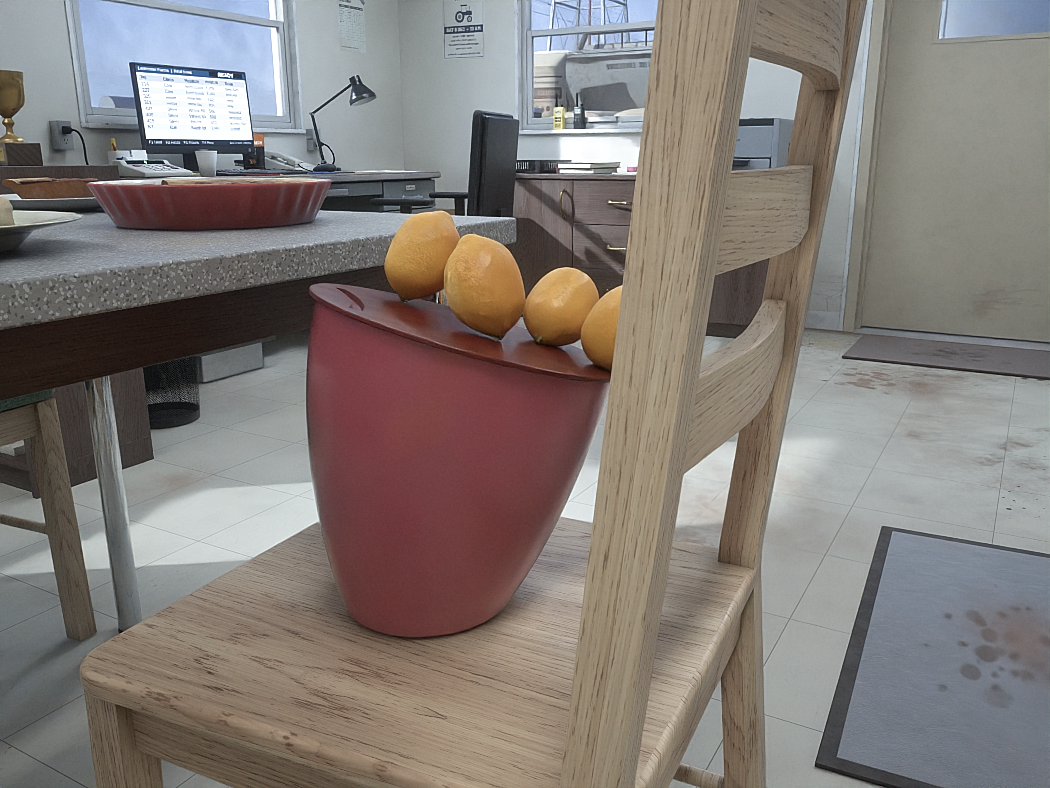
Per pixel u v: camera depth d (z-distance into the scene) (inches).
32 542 75.94
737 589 30.19
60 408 86.43
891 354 143.70
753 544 31.49
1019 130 147.60
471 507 24.57
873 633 60.58
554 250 171.49
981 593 66.03
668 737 22.65
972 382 127.90
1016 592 66.17
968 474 91.33
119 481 58.42
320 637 27.27
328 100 168.47
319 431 25.57
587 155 182.89
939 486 88.07
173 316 28.29
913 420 109.82
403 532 24.88
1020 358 140.64
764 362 23.25
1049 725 50.80
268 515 81.48
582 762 18.87
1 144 81.46
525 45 185.43
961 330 159.07
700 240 15.07
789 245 21.82
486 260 25.60
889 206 160.30
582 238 167.88
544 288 28.86
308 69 176.40
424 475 24.05
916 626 61.46
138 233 33.90
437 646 26.75
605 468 16.93
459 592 26.10
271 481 89.96
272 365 139.51
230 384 128.03
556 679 25.05
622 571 17.31
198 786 46.54
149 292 24.69
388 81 197.92
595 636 17.95
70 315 22.75
